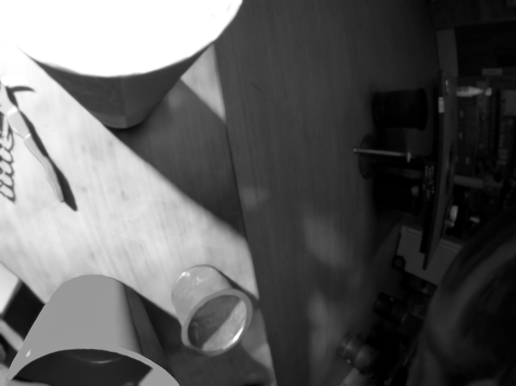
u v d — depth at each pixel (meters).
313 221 1.465
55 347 0.078
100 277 0.168
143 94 0.065
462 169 2.930
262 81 1.054
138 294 0.199
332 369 2.347
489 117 2.623
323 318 1.839
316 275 1.613
